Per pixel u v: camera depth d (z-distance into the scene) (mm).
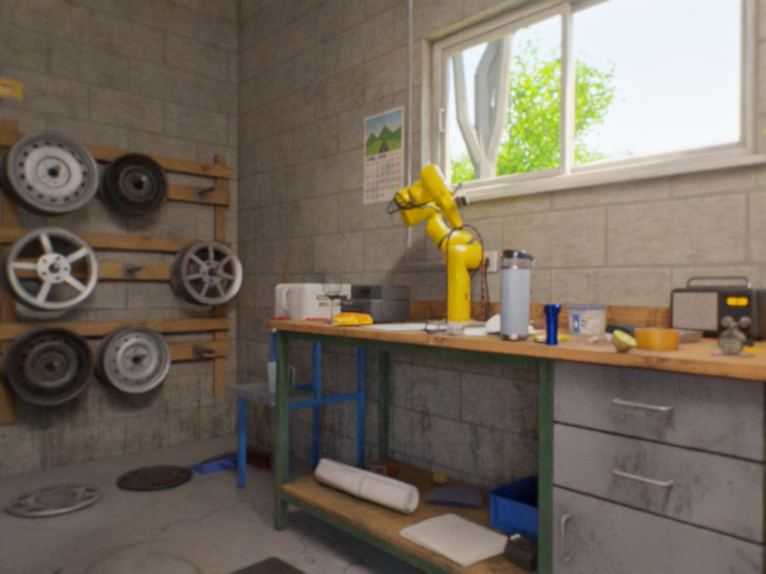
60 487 2947
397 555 1951
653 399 1331
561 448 1501
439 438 2696
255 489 2999
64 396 3166
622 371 1385
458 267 2324
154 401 3725
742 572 1196
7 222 3151
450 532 1987
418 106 2811
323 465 2481
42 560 2209
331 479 2414
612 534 1400
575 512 1471
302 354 3514
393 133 2930
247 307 4005
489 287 2493
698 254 1881
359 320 2185
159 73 3743
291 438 3596
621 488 1384
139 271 3600
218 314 3988
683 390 1283
